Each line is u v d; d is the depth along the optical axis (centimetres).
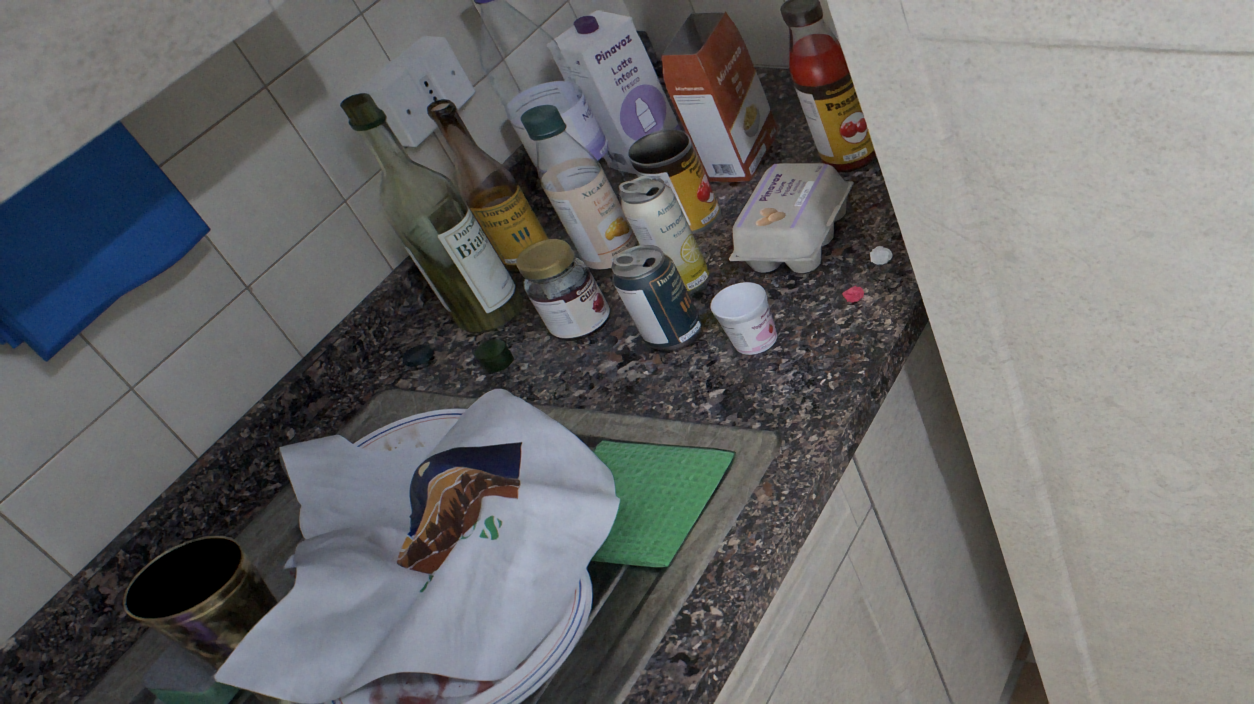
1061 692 191.4
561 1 187.2
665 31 201.1
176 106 138.6
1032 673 226.4
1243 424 143.0
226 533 142.6
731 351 155.4
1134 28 112.0
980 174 127.8
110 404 135.3
